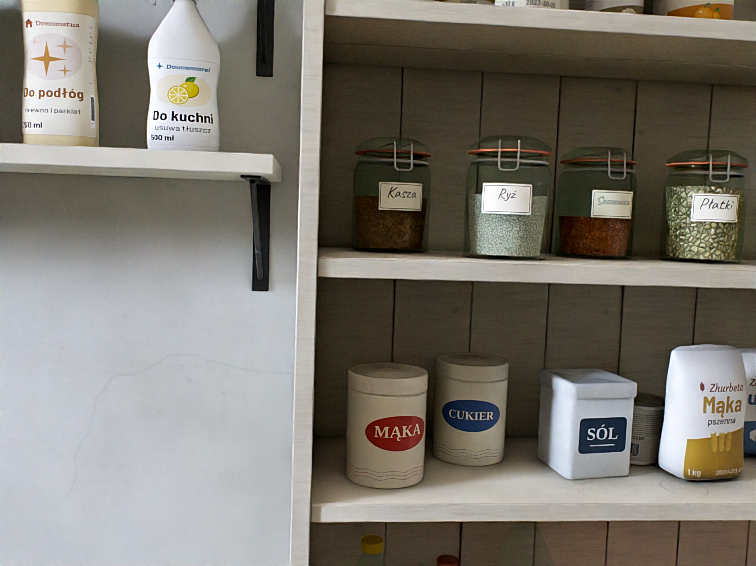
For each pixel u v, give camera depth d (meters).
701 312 1.120
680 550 1.154
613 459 0.944
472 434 0.969
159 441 1.091
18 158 0.797
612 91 1.074
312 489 0.875
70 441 1.079
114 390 1.078
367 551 1.003
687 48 0.870
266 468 1.110
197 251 1.070
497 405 0.976
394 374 0.899
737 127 1.097
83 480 1.087
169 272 1.069
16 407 1.068
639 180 1.091
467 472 0.950
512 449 1.051
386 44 0.904
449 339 1.087
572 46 0.880
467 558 1.123
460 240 1.075
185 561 1.113
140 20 1.032
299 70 1.059
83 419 1.078
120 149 0.806
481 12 0.793
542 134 1.071
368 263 0.808
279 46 1.053
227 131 1.057
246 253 1.077
